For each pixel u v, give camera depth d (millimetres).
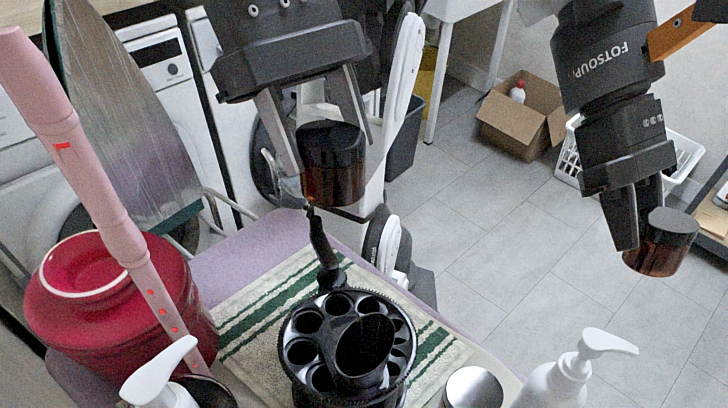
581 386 348
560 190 2113
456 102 2426
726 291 1871
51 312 353
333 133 360
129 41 888
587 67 390
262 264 547
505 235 1908
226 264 541
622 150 399
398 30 638
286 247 565
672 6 1772
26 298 362
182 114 1053
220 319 493
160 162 507
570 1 389
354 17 596
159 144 494
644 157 405
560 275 1817
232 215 1356
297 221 591
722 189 1934
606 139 404
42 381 816
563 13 399
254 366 467
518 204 2026
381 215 887
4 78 172
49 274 345
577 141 426
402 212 1916
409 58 657
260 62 307
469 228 1907
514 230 1931
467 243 1858
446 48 1843
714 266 1946
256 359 472
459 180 2072
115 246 246
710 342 1714
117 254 250
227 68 306
